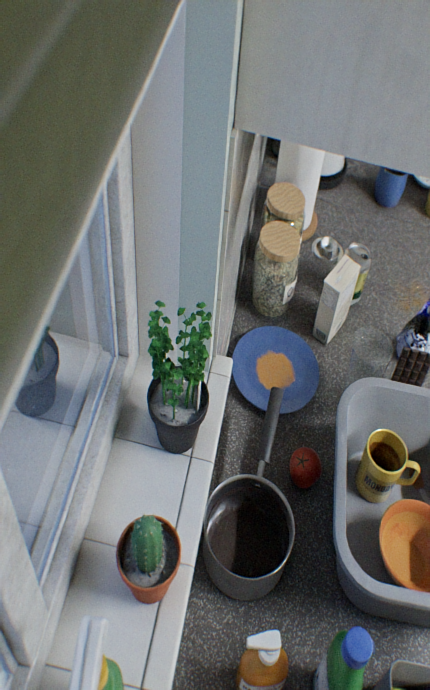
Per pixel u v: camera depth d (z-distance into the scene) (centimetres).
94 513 89.1
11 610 61.2
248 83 75.9
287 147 139.5
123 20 34.7
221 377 105.6
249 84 76.0
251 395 124.2
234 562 105.7
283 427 122.9
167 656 80.0
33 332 28.3
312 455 113.3
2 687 24.0
